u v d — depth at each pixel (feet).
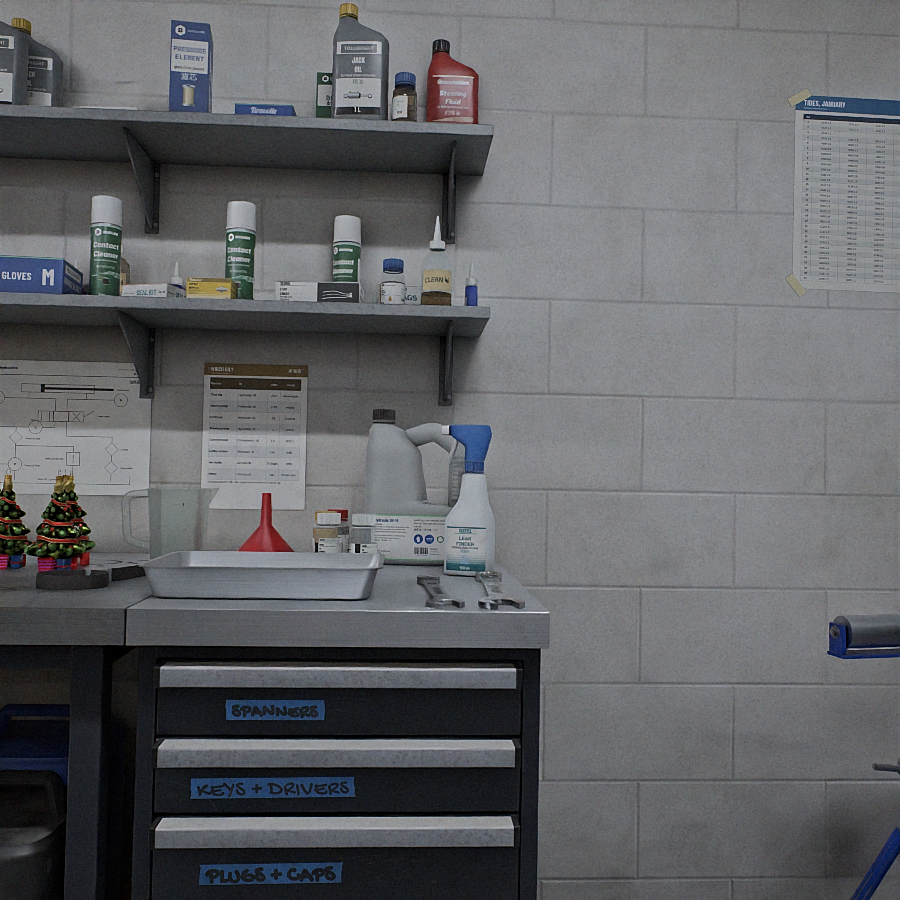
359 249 5.773
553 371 5.996
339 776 3.628
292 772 3.618
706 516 6.023
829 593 6.055
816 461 6.082
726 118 6.128
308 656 3.638
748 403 6.068
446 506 5.384
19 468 5.760
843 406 6.106
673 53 6.121
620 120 6.083
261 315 5.299
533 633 3.564
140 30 5.911
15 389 5.775
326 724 3.632
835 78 6.184
